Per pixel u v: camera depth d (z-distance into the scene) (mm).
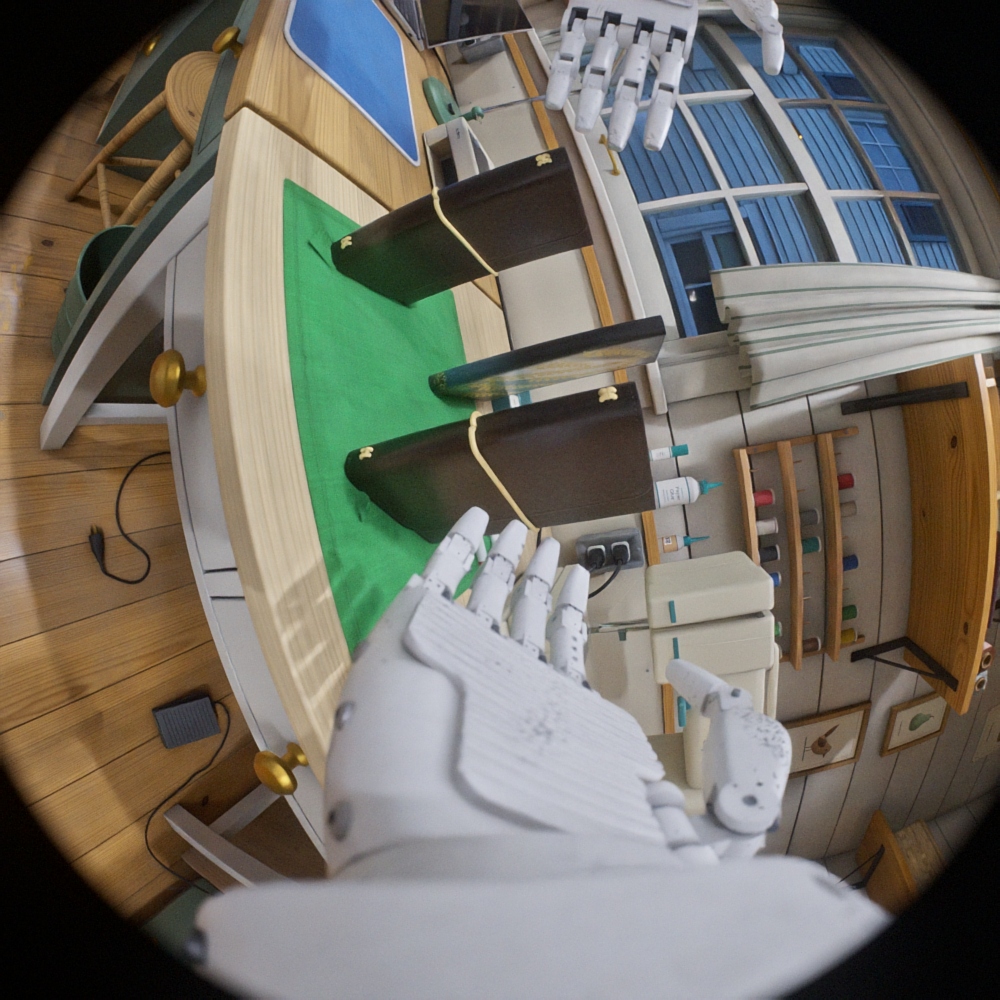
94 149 385
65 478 449
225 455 163
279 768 181
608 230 653
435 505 251
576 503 244
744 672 320
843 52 439
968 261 455
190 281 198
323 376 223
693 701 122
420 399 336
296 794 222
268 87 164
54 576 401
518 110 622
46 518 403
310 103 209
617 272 680
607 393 183
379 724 53
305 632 179
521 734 61
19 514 350
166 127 440
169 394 170
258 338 177
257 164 168
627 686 690
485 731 55
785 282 567
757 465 655
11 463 340
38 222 319
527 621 147
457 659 73
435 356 377
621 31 131
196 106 311
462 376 343
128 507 578
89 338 272
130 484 588
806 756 647
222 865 365
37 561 373
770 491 613
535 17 631
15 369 340
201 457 203
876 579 590
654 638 340
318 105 219
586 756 65
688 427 688
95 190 429
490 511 255
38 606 358
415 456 214
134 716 477
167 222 238
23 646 309
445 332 409
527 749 58
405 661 69
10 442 339
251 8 180
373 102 301
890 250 1751
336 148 246
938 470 454
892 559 576
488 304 587
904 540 564
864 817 594
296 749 205
